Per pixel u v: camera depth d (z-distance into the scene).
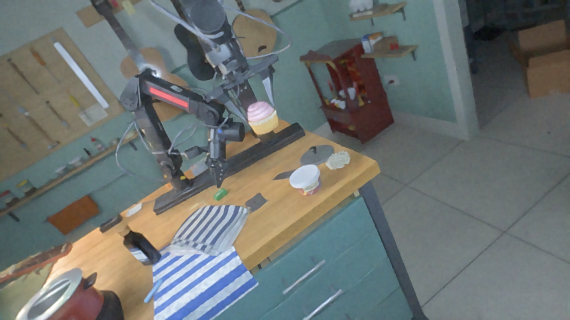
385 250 0.997
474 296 1.245
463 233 1.493
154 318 0.693
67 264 1.129
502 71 2.516
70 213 2.155
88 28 1.974
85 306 0.688
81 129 2.098
